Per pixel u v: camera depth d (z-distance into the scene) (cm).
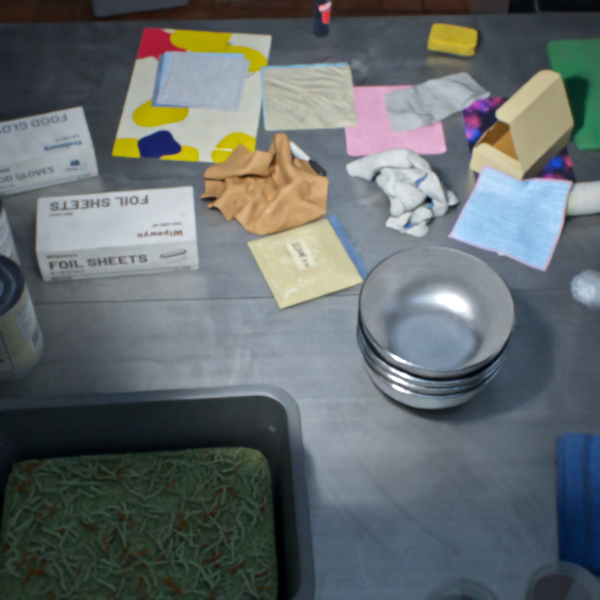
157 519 173.1
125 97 243.0
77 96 243.0
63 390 196.4
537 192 223.1
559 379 199.1
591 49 252.7
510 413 194.6
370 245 217.8
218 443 183.1
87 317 206.3
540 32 258.2
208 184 226.6
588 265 215.4
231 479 177.4
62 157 221.4
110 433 178.8
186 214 210.2
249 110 240.8
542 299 210.1
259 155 218.2
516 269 214.6
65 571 167.6
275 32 257.1
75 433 178.4
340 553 178.1
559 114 226.7
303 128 237.4
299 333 204.6
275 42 254.9
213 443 183.0
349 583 175.0
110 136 235.6
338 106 241.6
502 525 181.4
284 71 248.5
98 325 205.2
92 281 211.5
